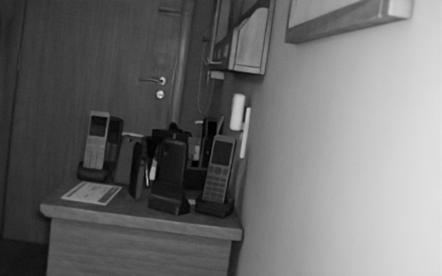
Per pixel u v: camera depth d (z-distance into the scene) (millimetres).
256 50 1271
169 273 1296
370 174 521
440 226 371
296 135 867
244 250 1238
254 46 1270
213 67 1904
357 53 609
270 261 934
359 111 578
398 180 454
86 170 1540
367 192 523
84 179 1540
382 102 514
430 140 404
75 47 3399
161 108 3465
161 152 1340
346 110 624
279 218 910
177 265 1295
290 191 856
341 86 656
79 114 3444
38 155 3459
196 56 3439
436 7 420
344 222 578
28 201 3487
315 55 809
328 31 669
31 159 3459
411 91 450
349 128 605
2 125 3411
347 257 553
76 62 3409
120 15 3392
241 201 1398
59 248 1278
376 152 513
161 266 1294
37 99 3421
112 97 3443
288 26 935
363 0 537
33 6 3359
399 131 465
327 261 617
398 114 472
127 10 3391
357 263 522
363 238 516
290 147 900
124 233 1281
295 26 872
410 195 426
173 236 1287
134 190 1396
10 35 3355
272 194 1000
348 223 565
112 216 1250
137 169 1388
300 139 836
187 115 3475
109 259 1286
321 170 696
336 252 590
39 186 3480
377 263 473
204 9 3411
